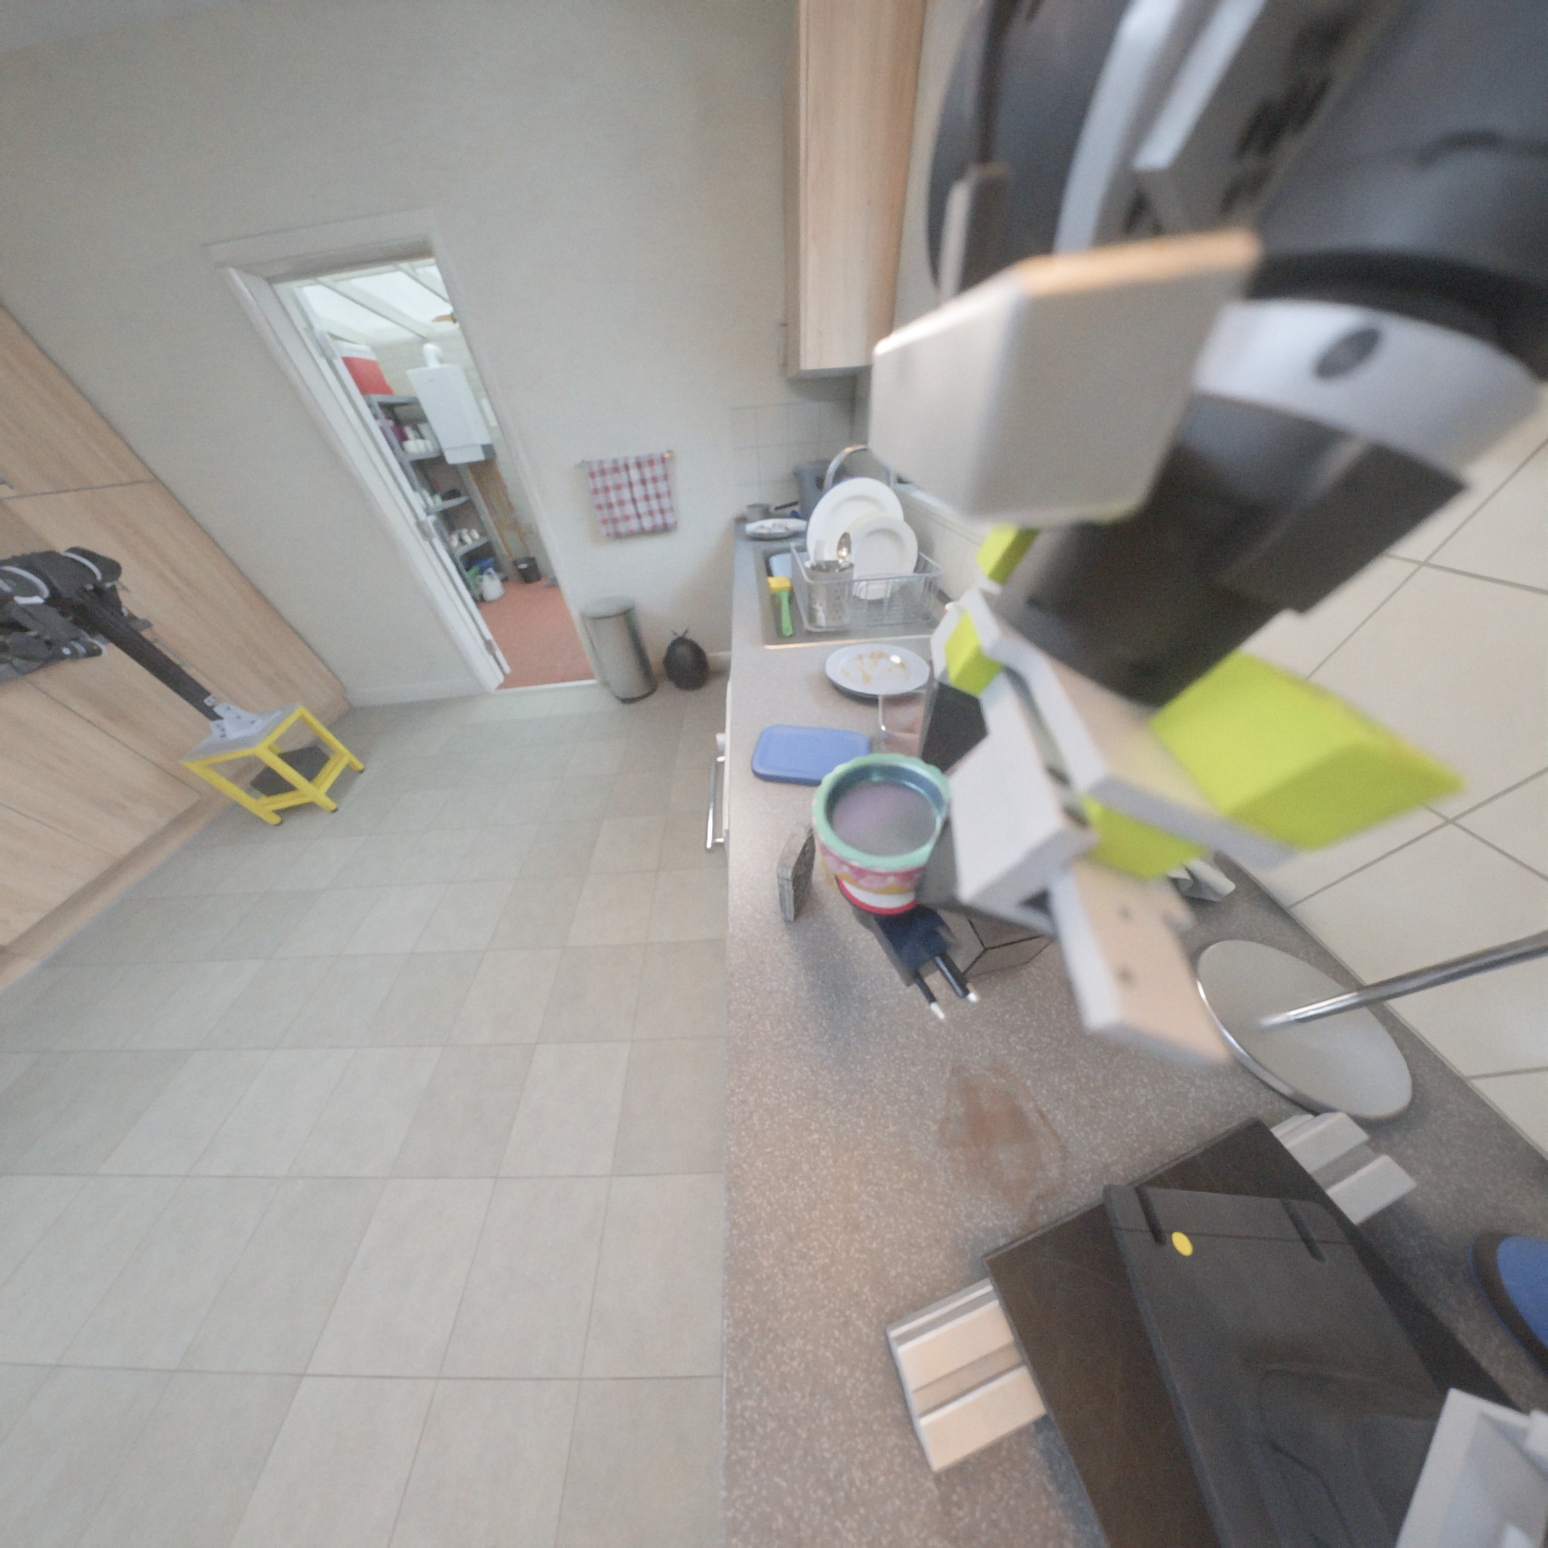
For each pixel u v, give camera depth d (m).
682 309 1.506
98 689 1.555
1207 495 0.068
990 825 0.089
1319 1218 0.205
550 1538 0.576
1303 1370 0.167
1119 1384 0.179
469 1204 0.879
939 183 0.091
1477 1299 0.207
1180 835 0.067
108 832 1.555
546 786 1.957
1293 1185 0.221
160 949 1.415
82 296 1.361
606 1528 0.580
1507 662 0.250
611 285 1.450
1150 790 0.063
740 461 1.874
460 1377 0.697
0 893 1.295
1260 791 0.060
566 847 1.665
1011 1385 0.185
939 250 0.101
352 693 2.660
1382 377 0.052
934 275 0.107
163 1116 1.026
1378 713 0.313
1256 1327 0.182
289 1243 0.838
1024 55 0.072
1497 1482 0.115
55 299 1.360
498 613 3.955
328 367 1.674
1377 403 0.053
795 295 1.274
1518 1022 0.253
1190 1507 0.155
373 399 3.085
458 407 3.512
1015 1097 0.301
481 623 2.631
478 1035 1.150
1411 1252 0.223
